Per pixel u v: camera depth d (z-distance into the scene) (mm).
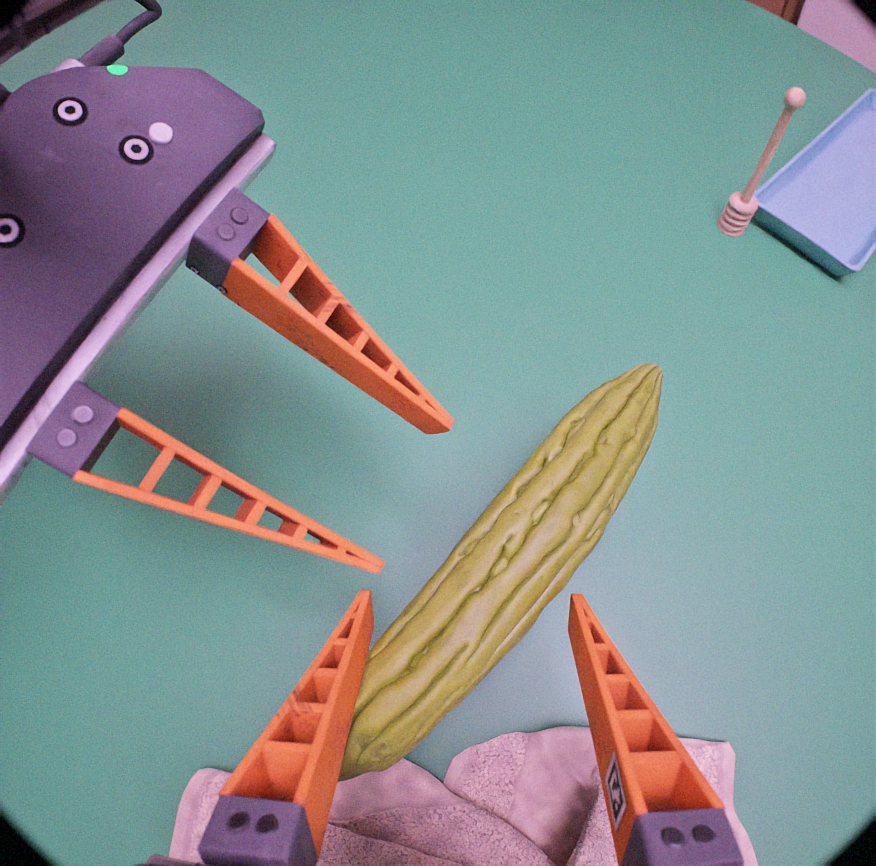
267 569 273
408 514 281
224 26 542
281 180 407
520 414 303
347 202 390
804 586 250
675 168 387
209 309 353
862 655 232
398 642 157
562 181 386
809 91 431
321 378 322
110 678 251
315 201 393
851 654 233
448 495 284
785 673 233
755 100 425
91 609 268
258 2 563
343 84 463
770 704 228
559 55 465
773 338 315
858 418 288
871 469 274
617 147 401
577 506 163
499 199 381
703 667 238
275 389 321
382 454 297
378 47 490
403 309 342
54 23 2306
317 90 462
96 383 333
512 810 212
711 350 314
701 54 460
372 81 462
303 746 112
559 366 315
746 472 279
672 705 232
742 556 259
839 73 447
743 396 299
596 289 339
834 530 261
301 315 137
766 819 205
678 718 229
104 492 298
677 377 307
